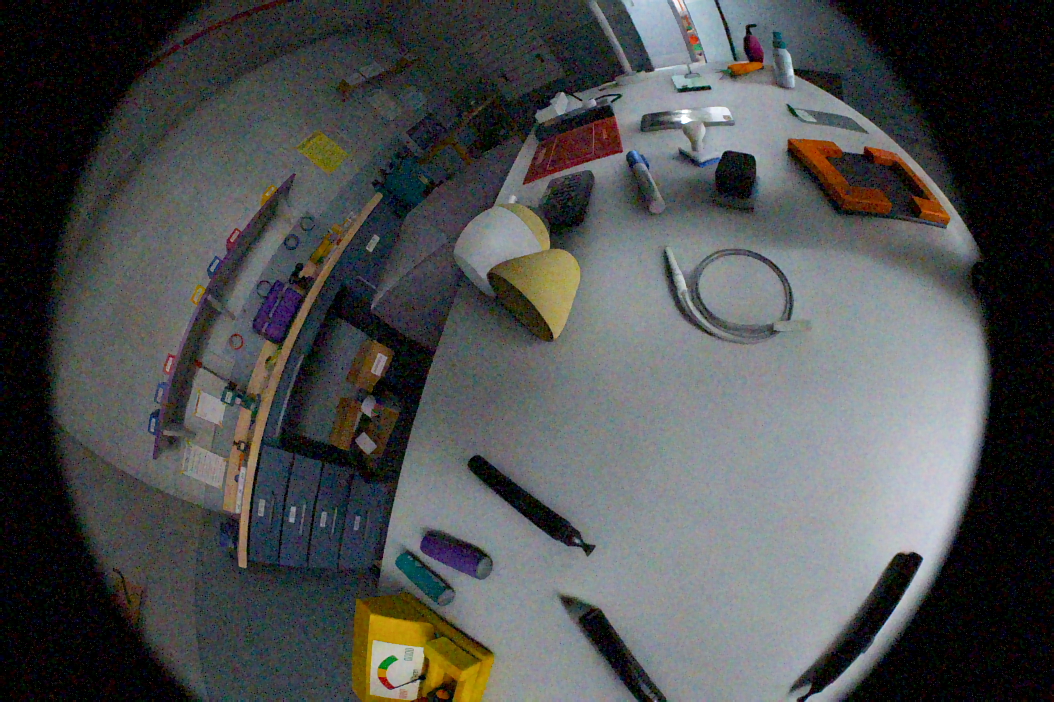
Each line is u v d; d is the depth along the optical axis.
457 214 1.076
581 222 0.258
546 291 0.170
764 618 0.051
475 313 0.291
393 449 0.840
